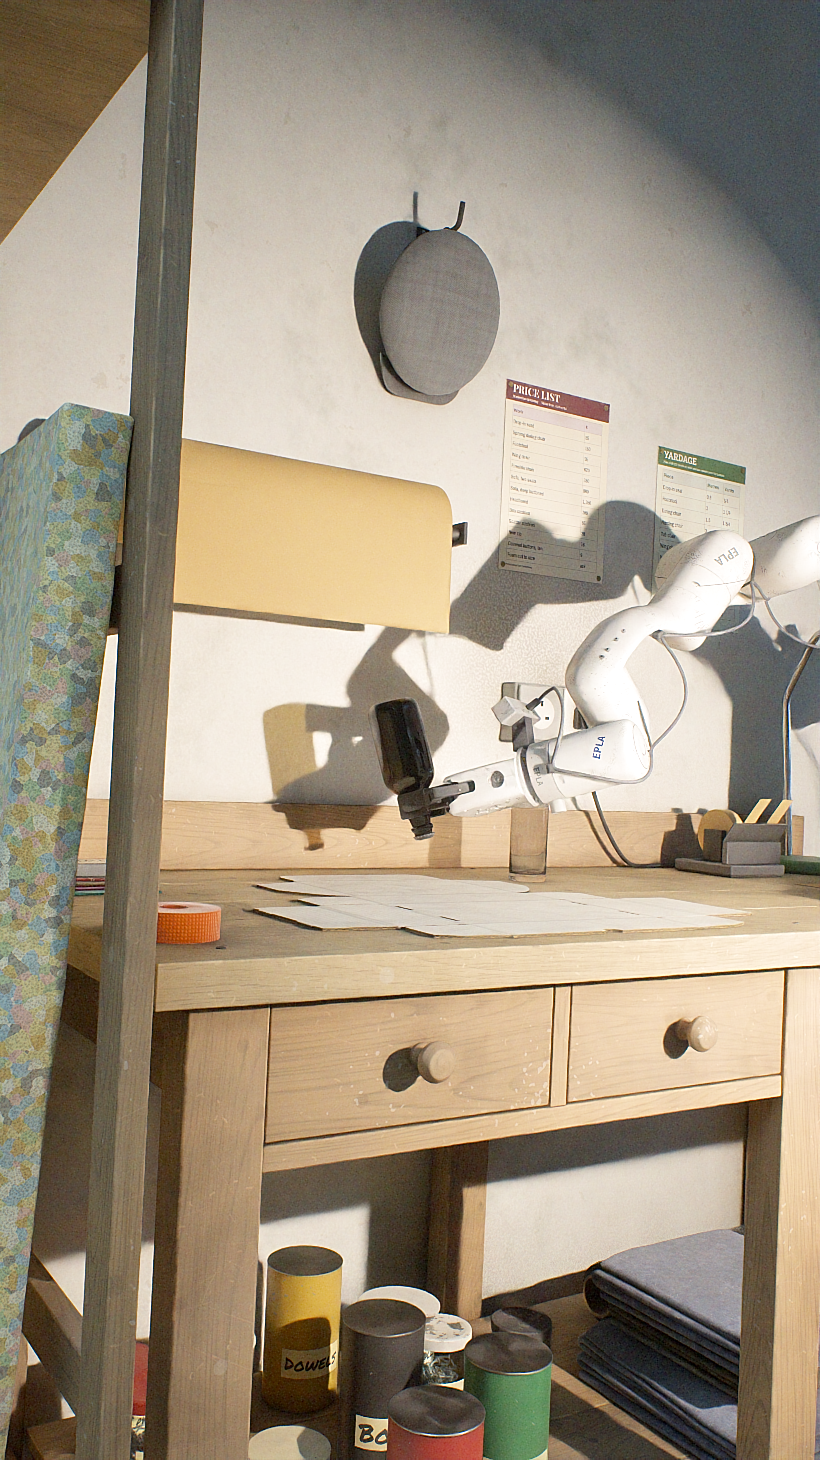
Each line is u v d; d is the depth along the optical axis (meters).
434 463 1.870
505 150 1.938
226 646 1.692
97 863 1.463
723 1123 2.199
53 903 0.835
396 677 1.836
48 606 0.831
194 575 1.486
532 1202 1.974
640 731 1.488
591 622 2.034
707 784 2.175
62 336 1.571
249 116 1.707
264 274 1.720
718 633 1.524
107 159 1.601
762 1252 1.319
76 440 0.841
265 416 1.721
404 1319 1.442
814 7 2.314
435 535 1.670
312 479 1.581
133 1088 0.828
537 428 1.971
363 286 1.803
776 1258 1.303
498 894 1.477
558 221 1.994
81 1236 1.589
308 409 1.757
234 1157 0.973
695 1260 1.660
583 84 2.020
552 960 1.103
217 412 1.683
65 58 0.992
